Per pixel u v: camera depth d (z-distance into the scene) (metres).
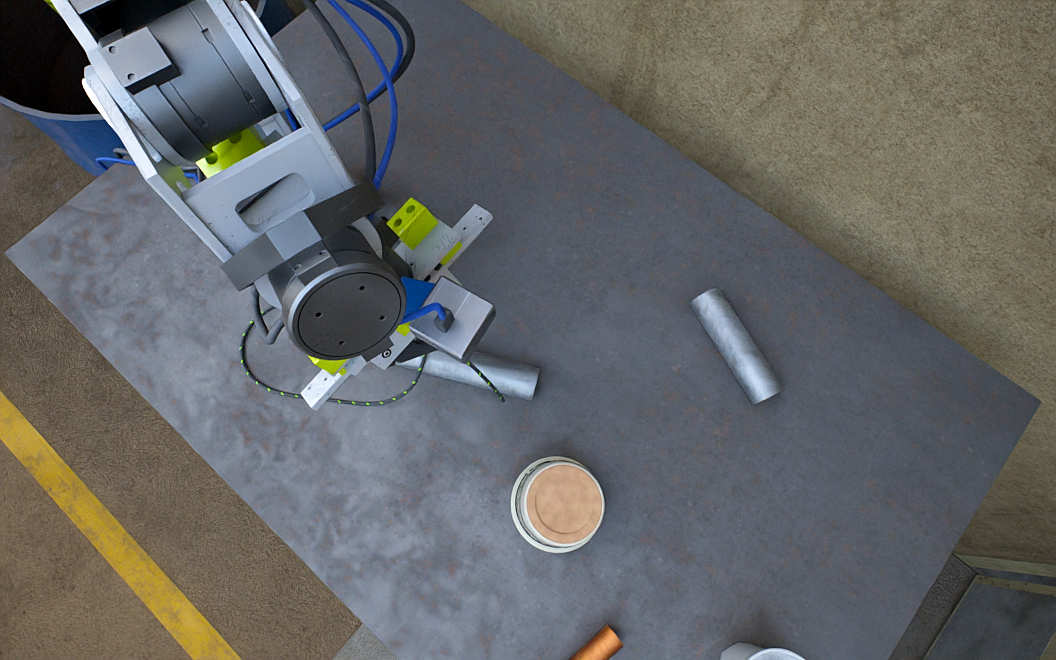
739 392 0.572
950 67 0.462
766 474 0.548
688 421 0.563
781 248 0.619
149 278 0.610
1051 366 0.616
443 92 0.682
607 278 0.609
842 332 0.591
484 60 0.696
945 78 0.471
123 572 1.096
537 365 0.581
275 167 0.265
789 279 0.609
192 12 0.253
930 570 0.522
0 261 1.294
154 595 1.084
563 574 0.522
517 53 0.699
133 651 1.056
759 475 0.548
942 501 0.540
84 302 0.602
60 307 0.600
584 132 0.664
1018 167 0.484
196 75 0.252
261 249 0.257
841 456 0.553
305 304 0.264
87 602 1.081
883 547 0.528
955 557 1.103
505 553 0.527
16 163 1.371
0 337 1.239
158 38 0.248
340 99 0.679
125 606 1.079
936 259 0.613
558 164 0.652
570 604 0.514
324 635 1.064
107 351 0.586
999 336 0.634
